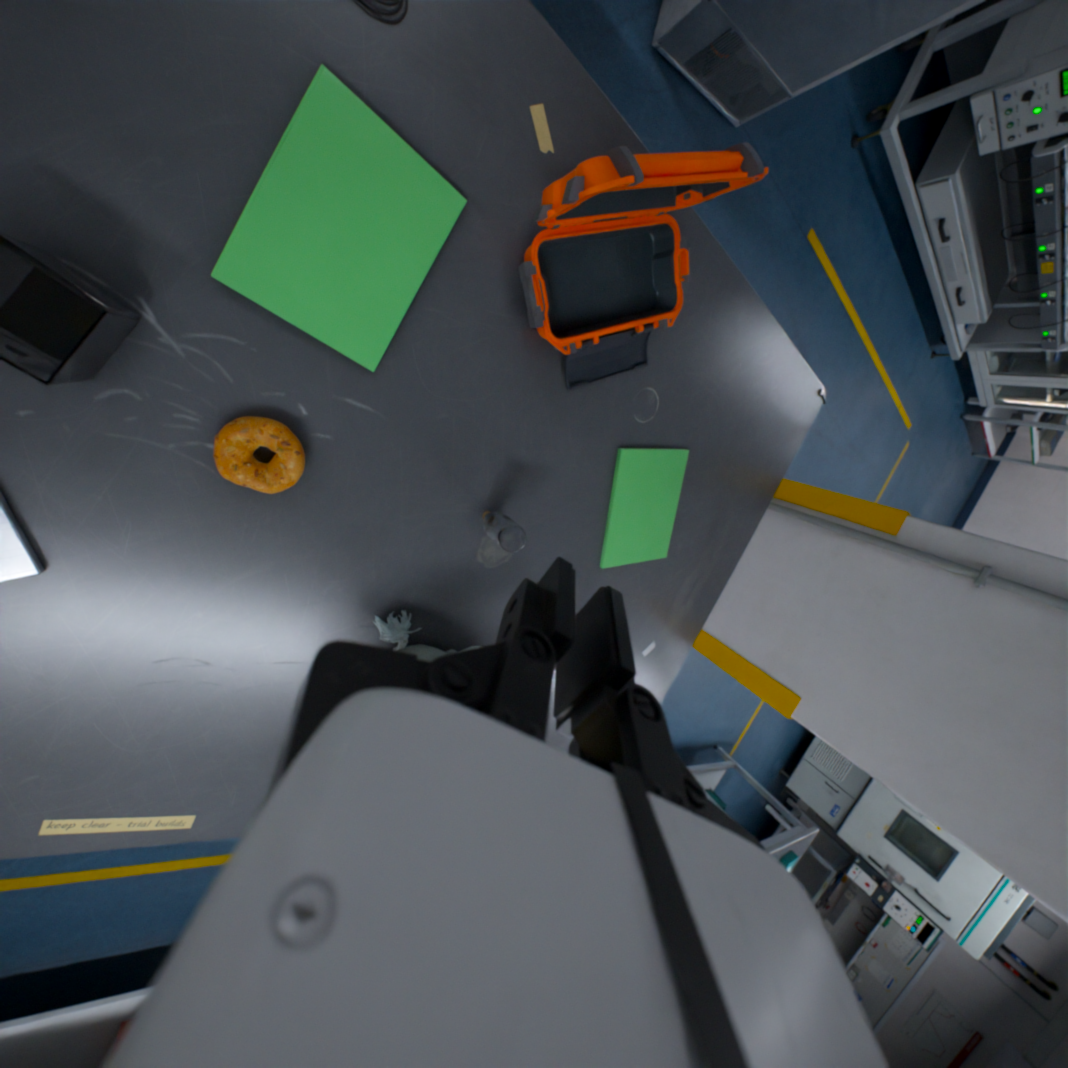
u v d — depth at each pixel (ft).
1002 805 1.946
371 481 1.703
